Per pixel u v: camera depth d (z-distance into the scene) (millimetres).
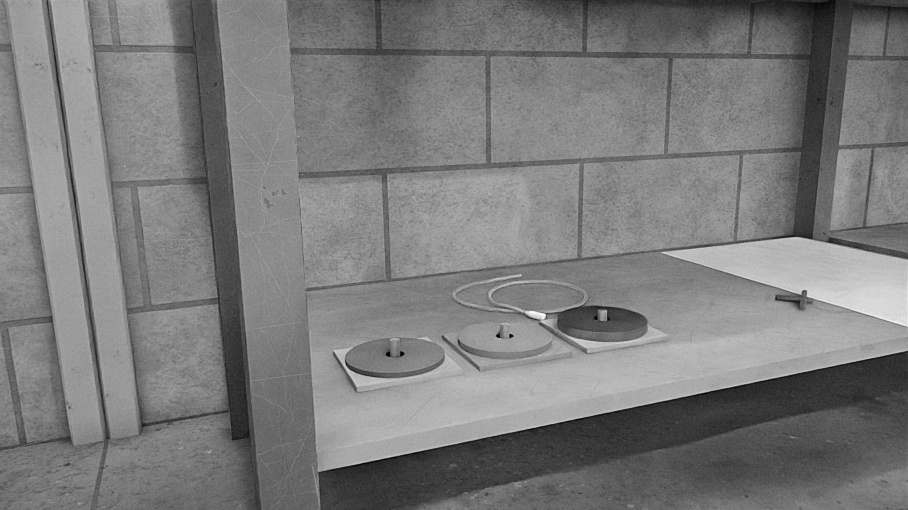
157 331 1121
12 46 952
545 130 1309
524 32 1253
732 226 1526
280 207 535
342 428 646
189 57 1059
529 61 1268
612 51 1328
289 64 516
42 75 969
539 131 1304
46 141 987
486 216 1299
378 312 1002
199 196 1104
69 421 1075
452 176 1257
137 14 1022
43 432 1088
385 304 1042
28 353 1058
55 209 1008
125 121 1044
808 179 1466
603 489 938
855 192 1646
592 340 848
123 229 1073
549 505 903
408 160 1221
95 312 1056
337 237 1201
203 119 982
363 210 1208
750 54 1451
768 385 1268
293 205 538
